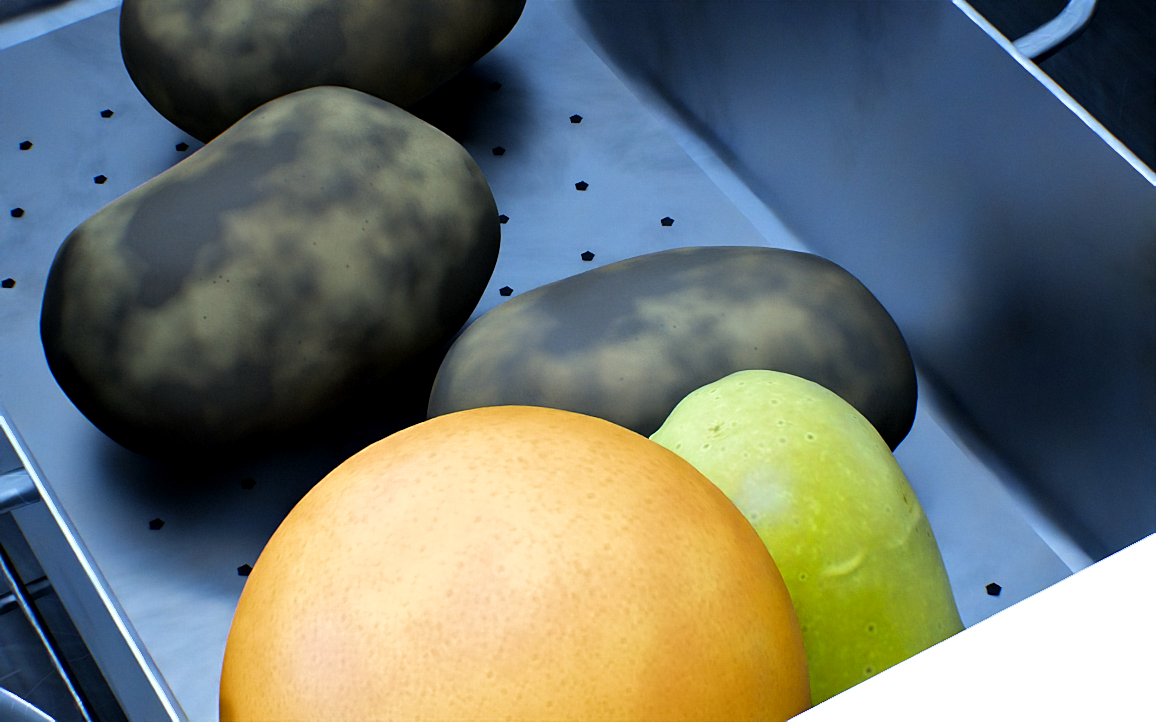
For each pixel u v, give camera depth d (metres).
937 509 0.576
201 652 0.558
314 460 0.593
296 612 0.421
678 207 0.644
